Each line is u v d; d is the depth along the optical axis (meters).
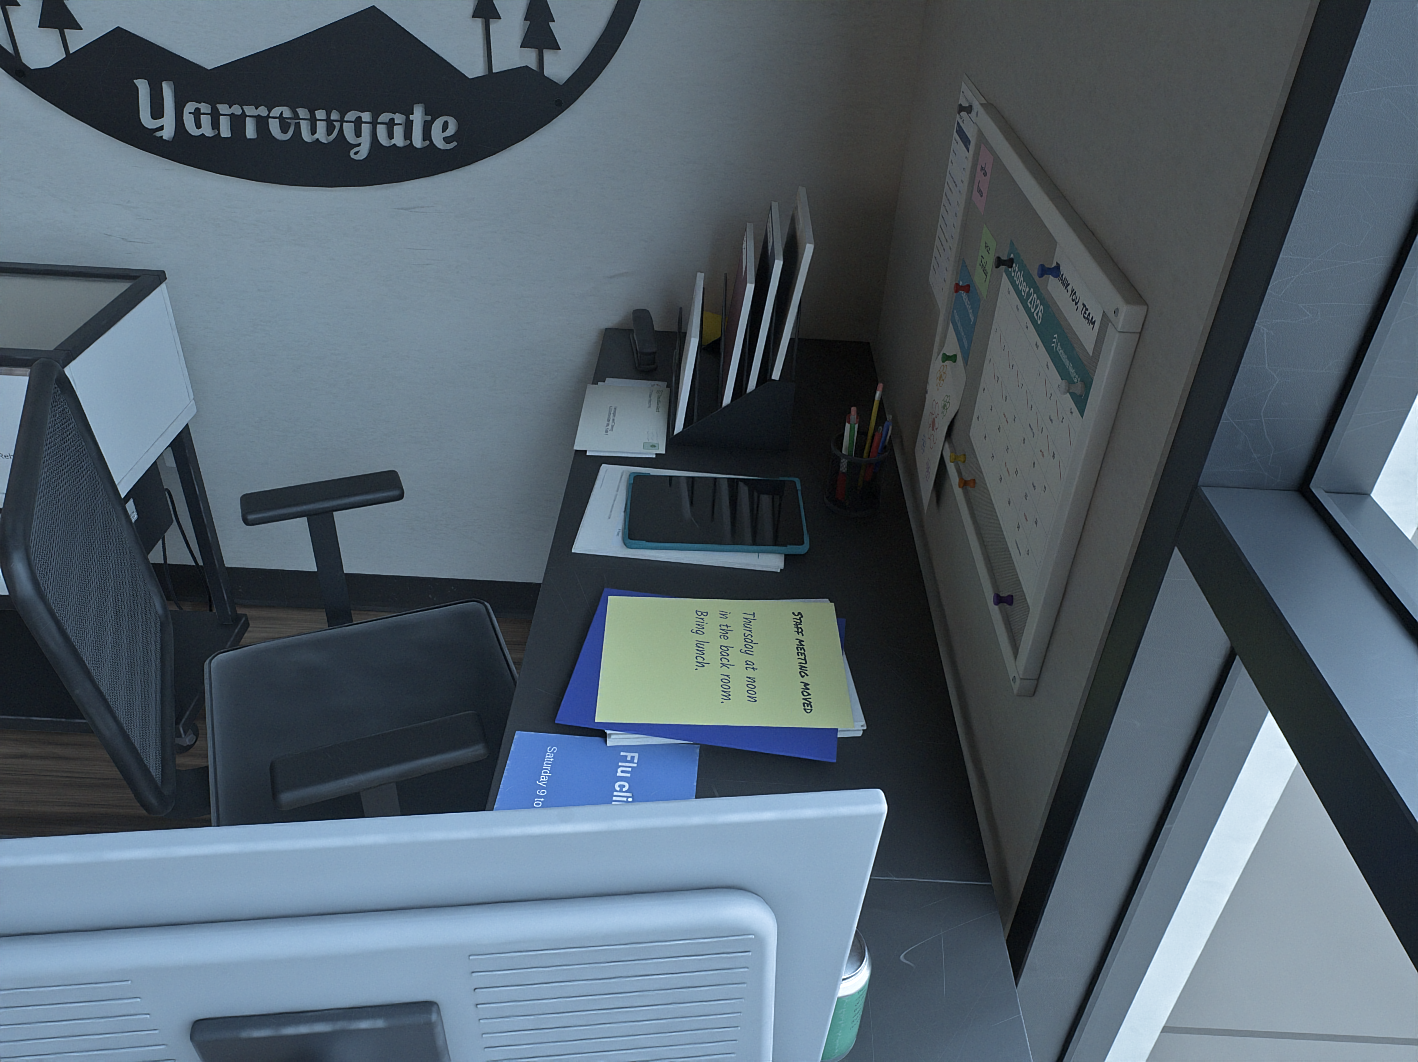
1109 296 0.819
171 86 1.851
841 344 2.026
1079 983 1.026
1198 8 0.731
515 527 2.357
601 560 1.437
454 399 2.181
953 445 1.343
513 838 0.487
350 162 1.892
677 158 1.899
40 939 0.486
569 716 1.160
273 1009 0.520
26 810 1.979
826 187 1.921
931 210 1.617
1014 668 1.013
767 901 0.544
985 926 1.000
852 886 0.544
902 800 1.120
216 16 1.786
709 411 1.707
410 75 1.808
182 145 1.883
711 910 0.516
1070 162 0.983
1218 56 0.698
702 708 1.179
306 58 1.796
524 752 1.149
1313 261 0.622
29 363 1.572
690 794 1.113
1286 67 0.612
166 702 1.430
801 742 1.145
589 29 1.783
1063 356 0.939
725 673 1.227
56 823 1.958
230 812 1.426
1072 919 0.971
